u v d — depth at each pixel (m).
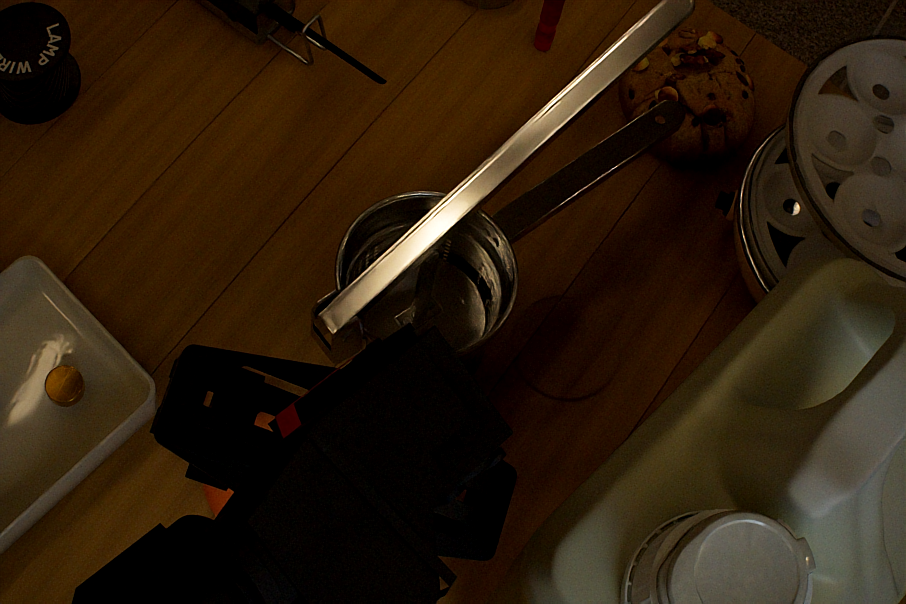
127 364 0.723
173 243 0.771
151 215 0.777
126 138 0.797
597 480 0.514
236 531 0.355
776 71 0.868
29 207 0.771
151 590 0.343
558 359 0.766
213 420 0.514
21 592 0.678
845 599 0.494
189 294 0.759
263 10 0.802
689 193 0.821
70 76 0.804
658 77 0.810
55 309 0.743
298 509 0.370
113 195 0.780
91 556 0.691
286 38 0.838
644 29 0.615
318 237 0.782
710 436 0.513
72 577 0.685
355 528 0.378
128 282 0.758
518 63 0.847
